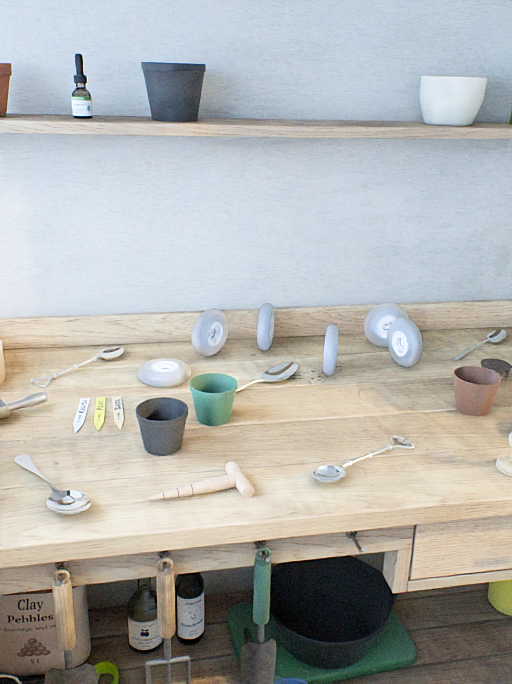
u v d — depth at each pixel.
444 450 1.071
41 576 0.906
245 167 1.366
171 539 0.872
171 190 1.355
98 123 1.121
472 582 1.066
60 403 1.179
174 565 0.942
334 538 0.980
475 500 0.949
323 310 1.495
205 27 1.257
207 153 1.341
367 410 1.188
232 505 0.919
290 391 1.249
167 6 1.232
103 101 1.270
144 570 0.936
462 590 1.753
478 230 1.519
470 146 1.442
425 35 1.338
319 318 1.500
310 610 1.628
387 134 1.221
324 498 0.940
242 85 1.307
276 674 1.460
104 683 1.461
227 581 1.755
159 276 1.416
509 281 1.583
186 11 1.241
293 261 1.461
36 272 1.364
